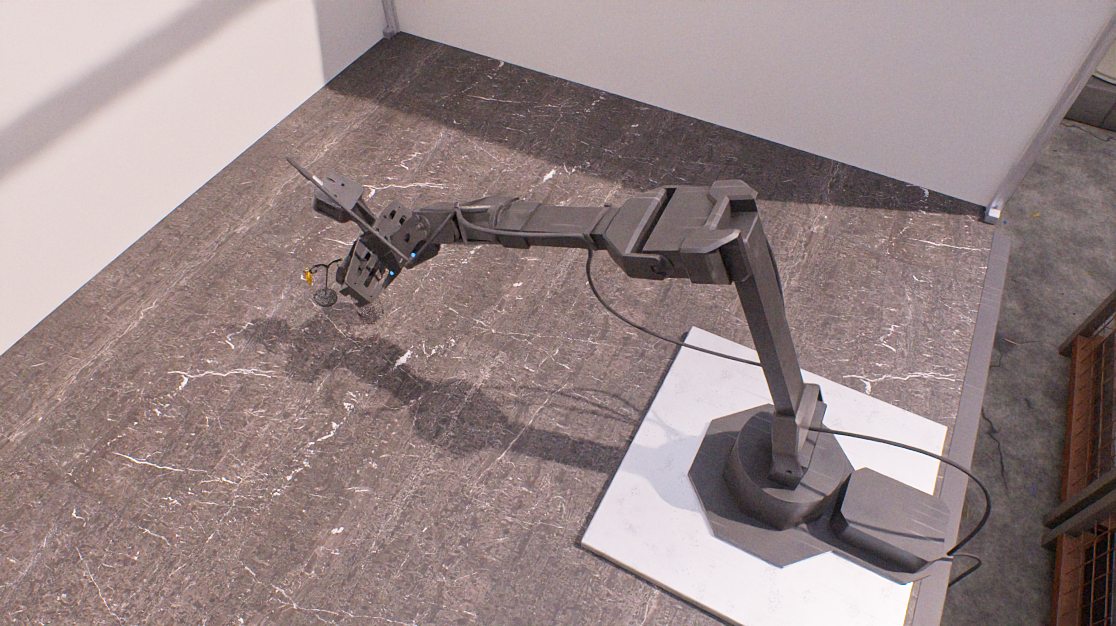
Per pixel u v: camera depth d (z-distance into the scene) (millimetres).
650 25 1250
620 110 1368
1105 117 2622
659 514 848
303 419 959
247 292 1102
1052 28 944
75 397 988
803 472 741
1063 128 2662
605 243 641
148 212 1179
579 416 953
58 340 1052
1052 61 973
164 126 1145
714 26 1191
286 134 1347
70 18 948
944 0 986
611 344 1025
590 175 1253
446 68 1471
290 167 1286
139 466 920
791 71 1182
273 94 1330
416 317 1064
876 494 801
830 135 1233
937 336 1021
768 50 1175
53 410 976
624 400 967
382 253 839
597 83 1404
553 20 1344
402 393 982
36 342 1051
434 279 1110
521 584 817
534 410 960
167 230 1192
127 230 1156
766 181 1234
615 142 1308
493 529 859
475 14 1427
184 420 962
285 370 1010
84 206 1071
